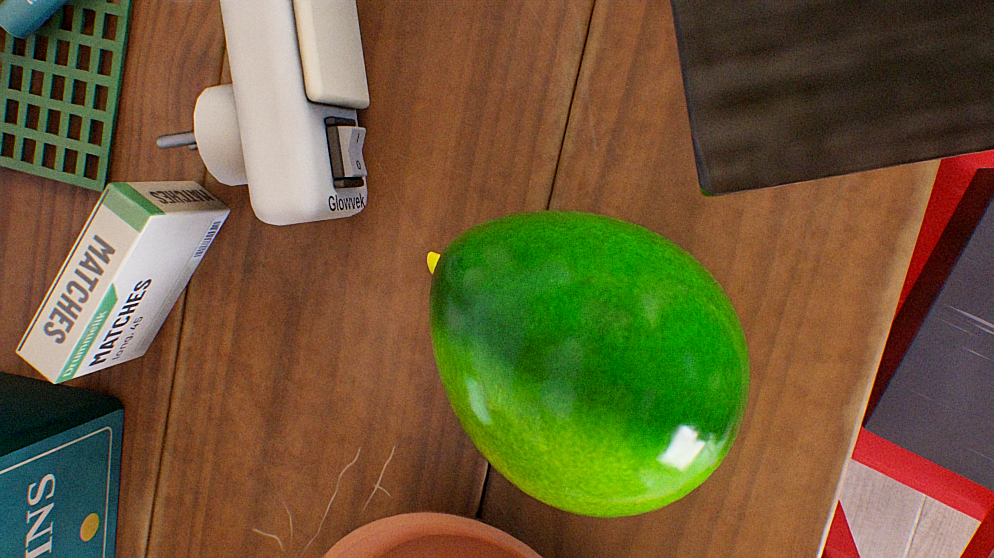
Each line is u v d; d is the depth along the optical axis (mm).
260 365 357
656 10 304
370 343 344
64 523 345
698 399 235
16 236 376
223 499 369
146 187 318
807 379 308
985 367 816
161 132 354
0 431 318
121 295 318
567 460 237
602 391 230
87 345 321
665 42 305
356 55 317
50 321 315
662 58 306
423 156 330
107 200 304
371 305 342
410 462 347
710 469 251
